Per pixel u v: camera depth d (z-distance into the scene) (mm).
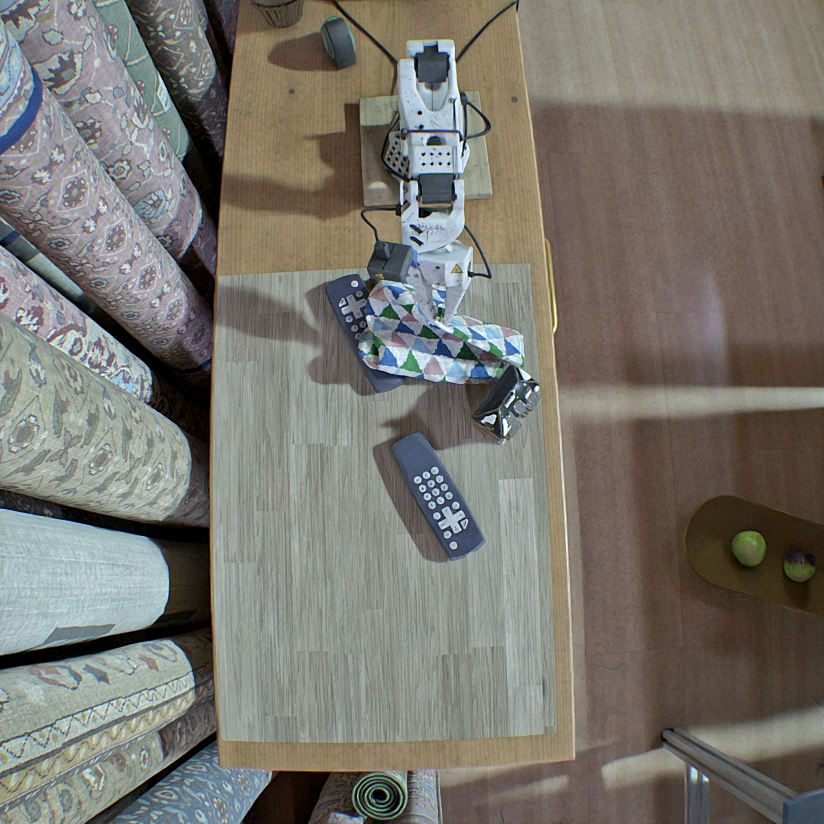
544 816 1635
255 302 957
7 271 613
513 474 910
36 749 468
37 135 531
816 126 2034
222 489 906
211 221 1064
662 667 1711
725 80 2063
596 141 2008
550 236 1945
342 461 914
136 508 840
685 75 2064
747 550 1677
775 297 1911
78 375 626
